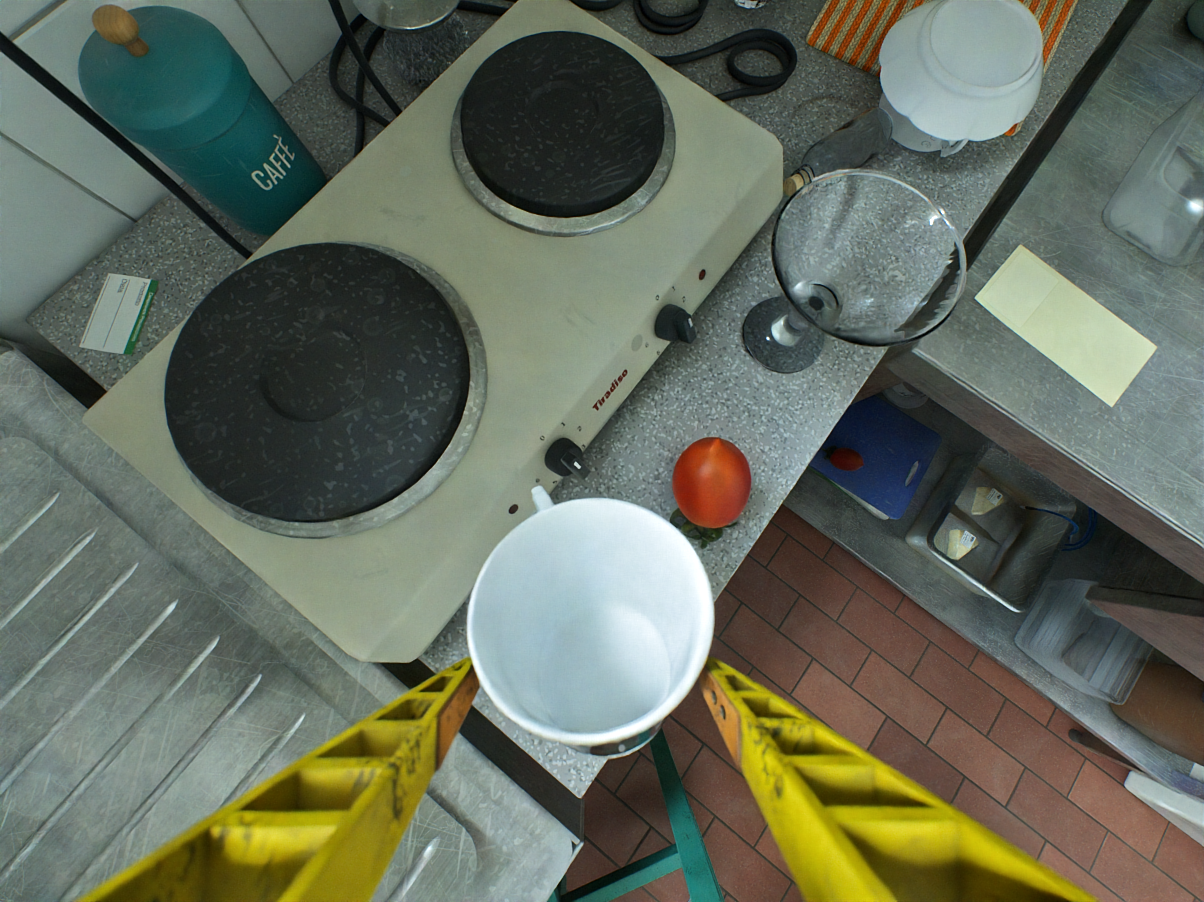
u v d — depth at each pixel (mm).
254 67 370
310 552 251
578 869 1056
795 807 76
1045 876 59
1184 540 363
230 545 251
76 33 286
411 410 248
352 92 386
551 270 287
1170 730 859
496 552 153
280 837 67
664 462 332
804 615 1177
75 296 345
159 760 294
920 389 413
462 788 289
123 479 321
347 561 250
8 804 288
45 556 316
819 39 405
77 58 293
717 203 300
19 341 358
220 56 264
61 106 300
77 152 319
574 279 287
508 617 162
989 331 381
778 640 1163
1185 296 392
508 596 162
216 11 331
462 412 265
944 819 69
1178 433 368
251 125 288
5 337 350
